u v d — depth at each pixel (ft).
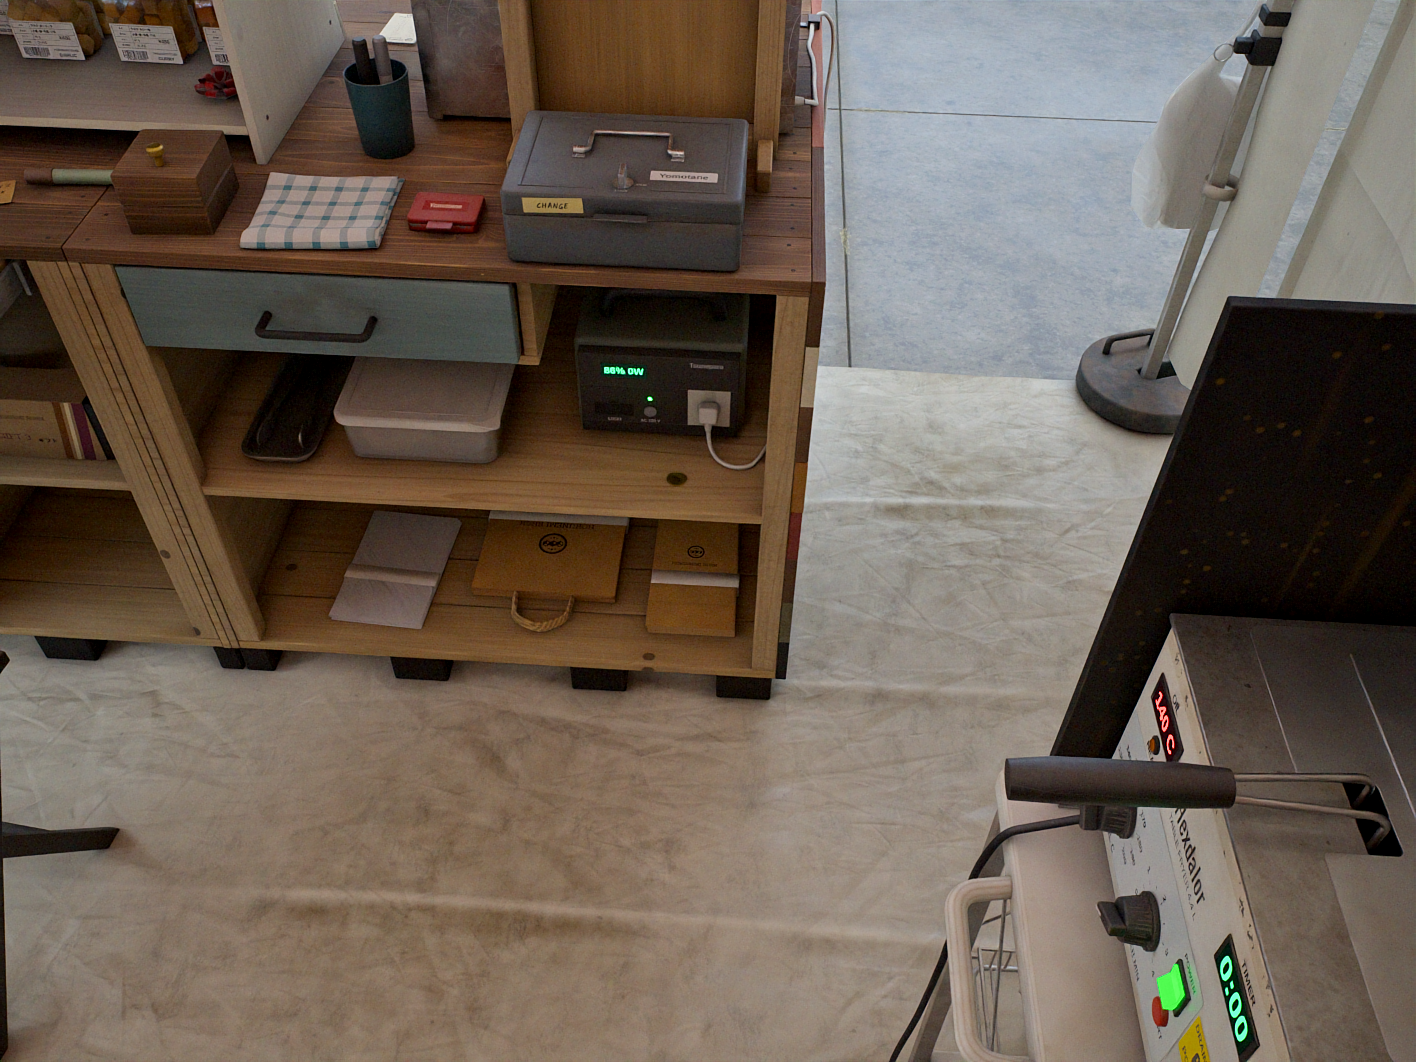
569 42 4.592
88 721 5.860
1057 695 6.033
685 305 5.259
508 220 4.110
